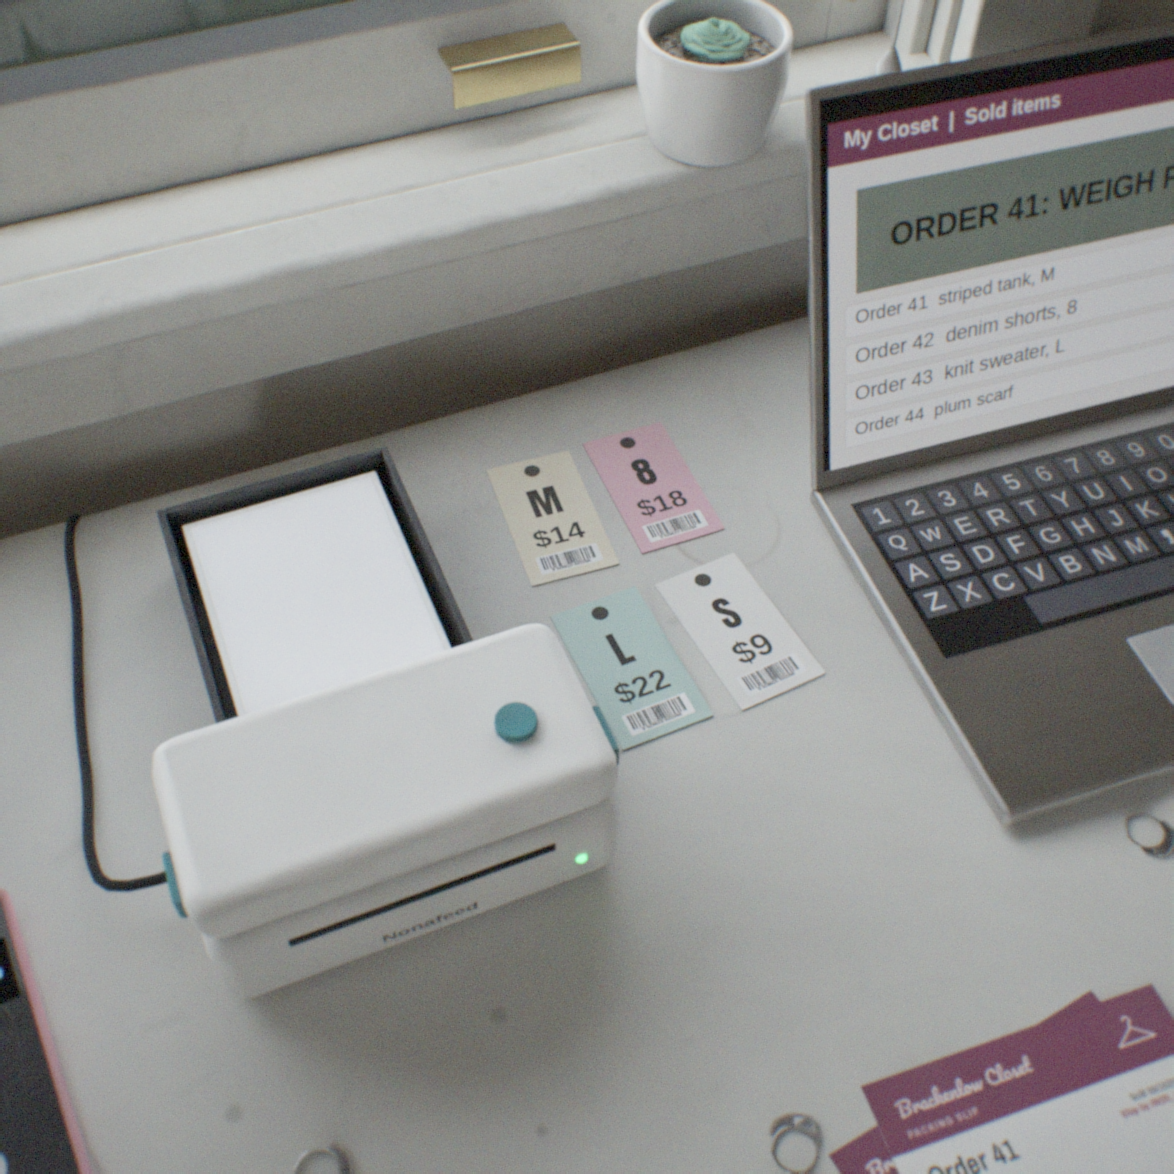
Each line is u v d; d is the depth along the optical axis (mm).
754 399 815
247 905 510
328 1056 563
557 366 885
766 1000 579
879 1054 564
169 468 821
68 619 708
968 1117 546
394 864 527
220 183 738
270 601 663
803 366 834
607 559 733
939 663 675
